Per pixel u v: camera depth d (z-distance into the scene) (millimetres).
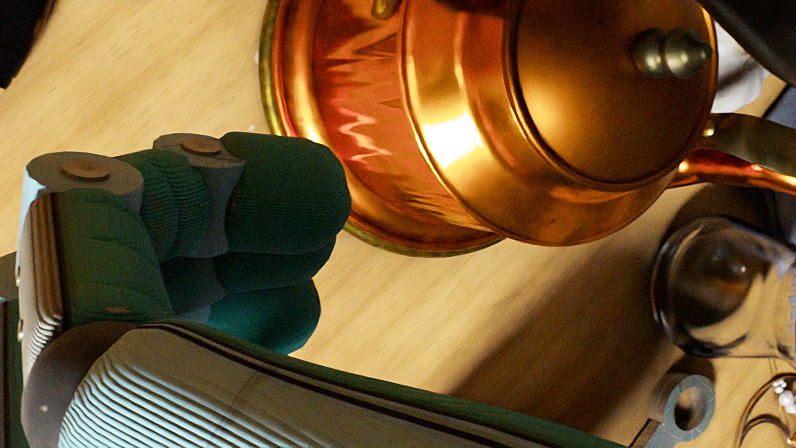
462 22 269
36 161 111
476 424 70
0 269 127
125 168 115
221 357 75
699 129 290
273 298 163
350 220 350
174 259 140
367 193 347
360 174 337
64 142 312
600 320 416
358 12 300
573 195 286
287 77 333
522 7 259
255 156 129
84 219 99
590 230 304
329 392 73
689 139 290
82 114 314
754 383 464
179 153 125
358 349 368
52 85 308
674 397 426
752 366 462
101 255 93
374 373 372
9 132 304
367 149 314
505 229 293
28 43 291
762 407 469
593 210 298
